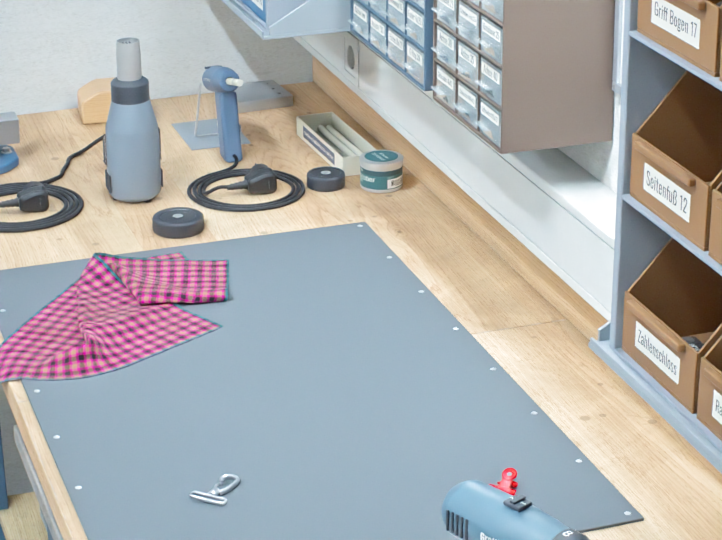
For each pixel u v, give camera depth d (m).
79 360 2.441
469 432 2.296
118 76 2.931
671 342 1.782
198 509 2.130
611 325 1.907
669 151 1.838
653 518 2.117
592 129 2.421
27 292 2.671
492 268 2.756
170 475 2.200
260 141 3.251
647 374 1.855
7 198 3.013
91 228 2.897
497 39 2.356
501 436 2.286
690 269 1.896
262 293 2.667
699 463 2.230
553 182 2.482
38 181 3.062
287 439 2.280
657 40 1.745
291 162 3.156
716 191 1.680
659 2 1.730
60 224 2.913
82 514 2.118
